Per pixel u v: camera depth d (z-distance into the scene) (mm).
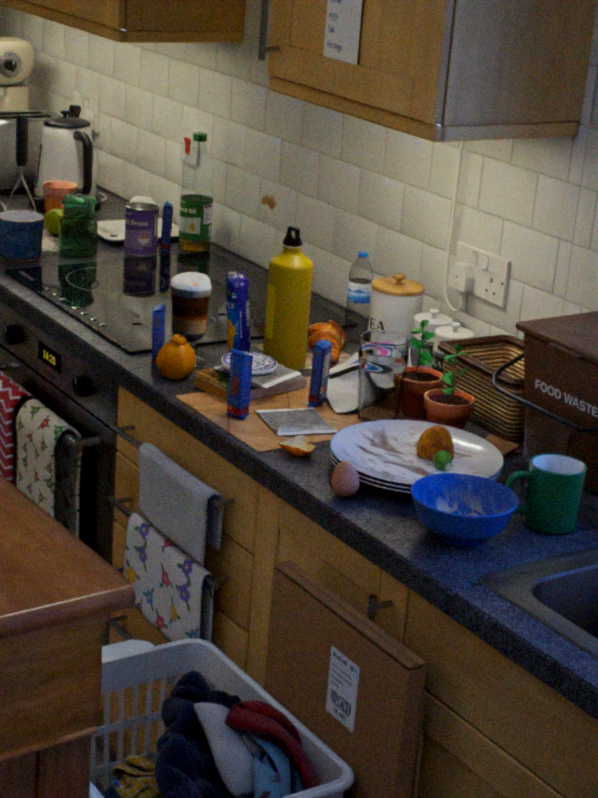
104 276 3302
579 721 1875
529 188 2707
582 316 2494
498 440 2523
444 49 2377
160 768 2177
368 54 2540
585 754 1873
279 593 2294
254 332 3006
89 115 4092
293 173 3337
